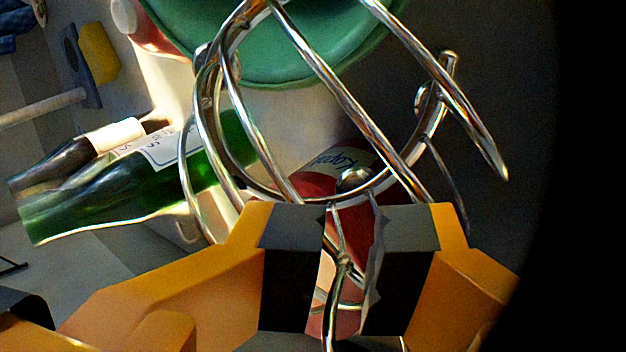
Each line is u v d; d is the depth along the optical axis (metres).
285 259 0.050
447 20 0.171
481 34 0.151
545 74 0.112
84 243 0.866
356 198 0.157
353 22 0.171
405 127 0.222
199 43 0.289
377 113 0.243
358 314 0.183
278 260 0.051
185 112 0.515
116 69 0.657
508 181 0.053
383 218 0.051
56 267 0.780
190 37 0.296
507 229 0.144
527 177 0.130
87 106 0.898
